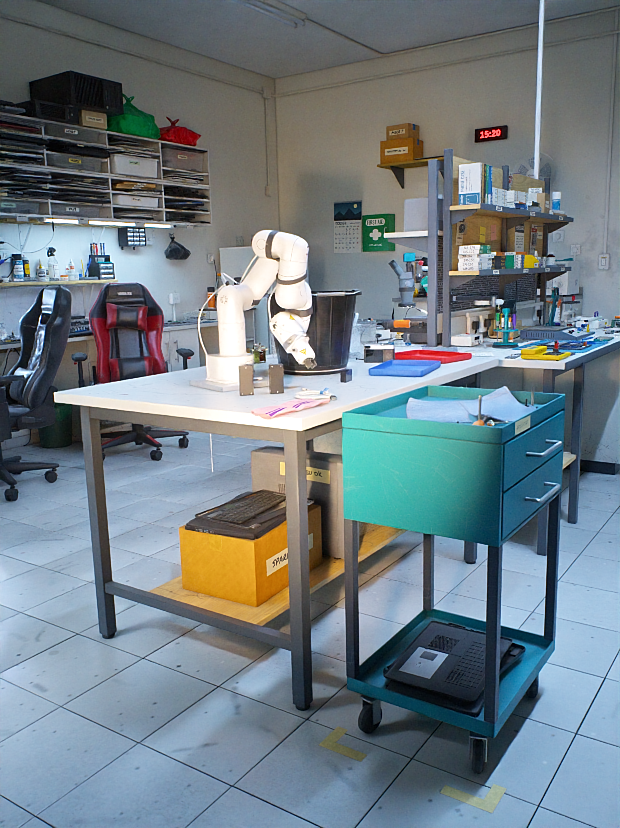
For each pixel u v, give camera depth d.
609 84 5.532
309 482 2.500
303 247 2.099
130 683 2.119
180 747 1.826
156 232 6.043
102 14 5.261
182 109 6.161
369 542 2.656
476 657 1.900
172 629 2.436
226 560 2.189
